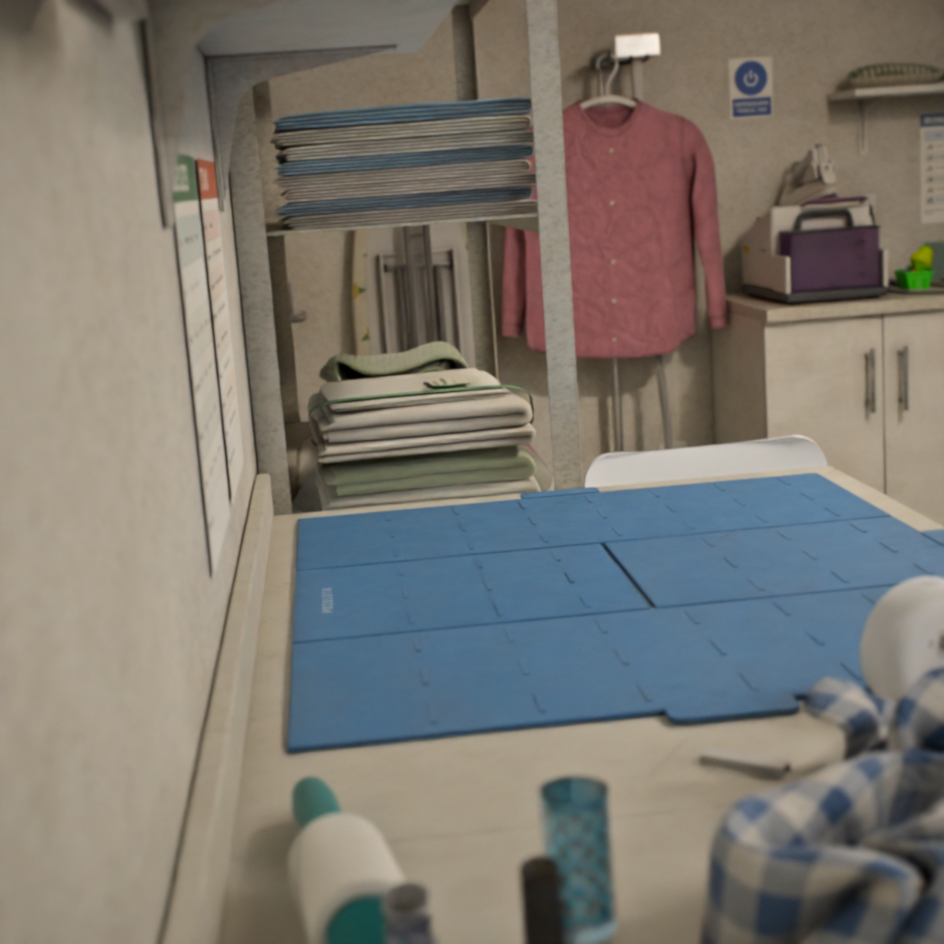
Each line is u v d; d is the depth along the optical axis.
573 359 1.793
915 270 3.822
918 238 4.175
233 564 1.285
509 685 1.079
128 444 0.703
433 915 0.760
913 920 0.610
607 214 3.856
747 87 4.046
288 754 0.990
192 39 0.926
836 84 4.070
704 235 3.877
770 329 3.645
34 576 0.466
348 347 4.070
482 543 1.500
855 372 3.688
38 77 0.550
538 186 1.750
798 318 3.622
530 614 1.248
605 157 3.828
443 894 0.782
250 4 0.926
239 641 1.078
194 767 0.858
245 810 0.905
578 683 1.073
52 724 0.474
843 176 4.120
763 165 4.092
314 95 3.935
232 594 1.208
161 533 0.799
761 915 0.642
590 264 3.875
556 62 1.725
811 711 0.837
